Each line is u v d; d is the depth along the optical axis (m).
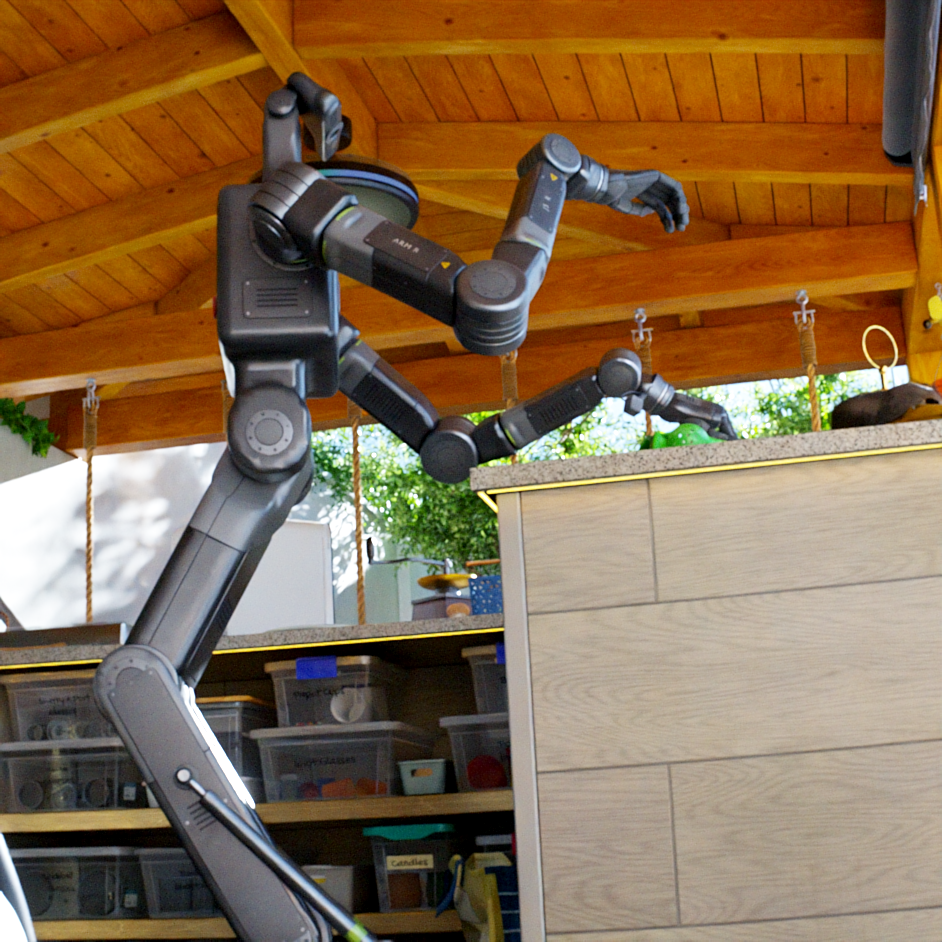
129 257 5.432
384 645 3.536
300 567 4.170
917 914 1.936
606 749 2.071
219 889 2.000
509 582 2.148
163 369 5.228
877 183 4.539
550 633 2.122
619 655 2.095
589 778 2.066
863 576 2.049
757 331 5.693
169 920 3.402
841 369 5.683
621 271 4.888
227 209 2.233
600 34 3.874
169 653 2.110
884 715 2.002
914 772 1.978
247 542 2.165
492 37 3.937
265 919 1.995
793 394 9.252
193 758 2.039
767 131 4.584
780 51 3.829
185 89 4.168
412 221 4.441
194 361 5.168
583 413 2.548
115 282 5.599
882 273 4.707
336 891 3.356
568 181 2.237
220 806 1.999
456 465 2.581
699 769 2.039
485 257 5.614
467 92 4.603
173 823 2.018
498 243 2.076
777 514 2.093
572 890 2.037
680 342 5.746
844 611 2.044
